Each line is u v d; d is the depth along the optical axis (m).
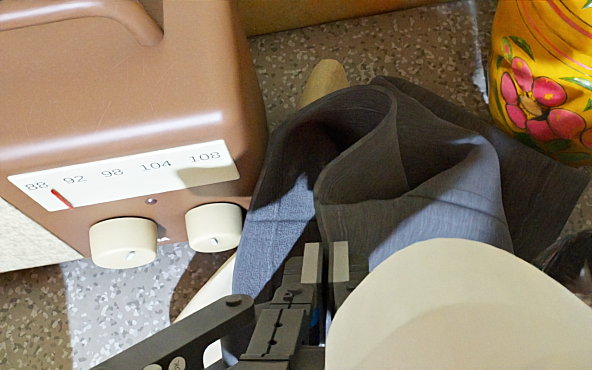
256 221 0.302
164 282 0.360
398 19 0.406
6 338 0.356
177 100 0.244
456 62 0.393
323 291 0.234
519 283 0.064
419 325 0.058
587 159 0.346
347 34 0.405
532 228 0.339
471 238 0.295
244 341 0.208
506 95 0.328
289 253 0.319
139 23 0.241
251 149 0.272
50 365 0.349
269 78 0.399
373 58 0.398
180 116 0.243
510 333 0.056
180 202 0.302
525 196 0.341
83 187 0.269
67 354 0.351
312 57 0.401
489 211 0.300
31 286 0.365
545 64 0.285
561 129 0.314
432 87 0.388
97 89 0.248
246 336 0.208
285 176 0.313
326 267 0.248
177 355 0.188
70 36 0.257
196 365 0.194
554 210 0.335
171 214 0.314
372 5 0.407
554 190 0.334
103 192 0.277
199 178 0.278
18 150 0.244
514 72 0.308
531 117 0.321
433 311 0.058
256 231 0.305
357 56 0.399
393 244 0.285
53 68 0.253
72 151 0.246
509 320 0.057
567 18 0.266
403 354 0.058
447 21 0.403
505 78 0.320
